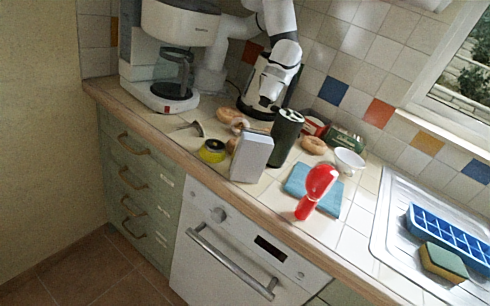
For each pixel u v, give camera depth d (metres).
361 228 0.544
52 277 0.979
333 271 0.454
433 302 0.423
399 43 0.744
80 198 0.974
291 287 0.580
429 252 0.500
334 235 0.501
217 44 0.837
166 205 0.798
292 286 0.576
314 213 0.541
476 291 0.481
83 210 1.023
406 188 0.781
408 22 0.708
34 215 0.823
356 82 0.860
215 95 0.907
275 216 0.498
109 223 1.186
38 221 0.849
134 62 0.680
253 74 0.816
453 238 0.569
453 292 0.462
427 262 0.491
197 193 0.634
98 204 1.086
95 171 0.973
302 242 0.470
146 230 0.952
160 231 0.886
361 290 0.434
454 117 0.857
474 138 0.815
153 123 0.643
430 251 0.500
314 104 0.976
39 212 0.835
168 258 0.938
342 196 0.604
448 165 0.788
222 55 0.872
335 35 0.838
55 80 0.663
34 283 0.936
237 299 0.743
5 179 0.676
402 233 0.577
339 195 0.607
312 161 0.731
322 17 0.838
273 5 0.570
